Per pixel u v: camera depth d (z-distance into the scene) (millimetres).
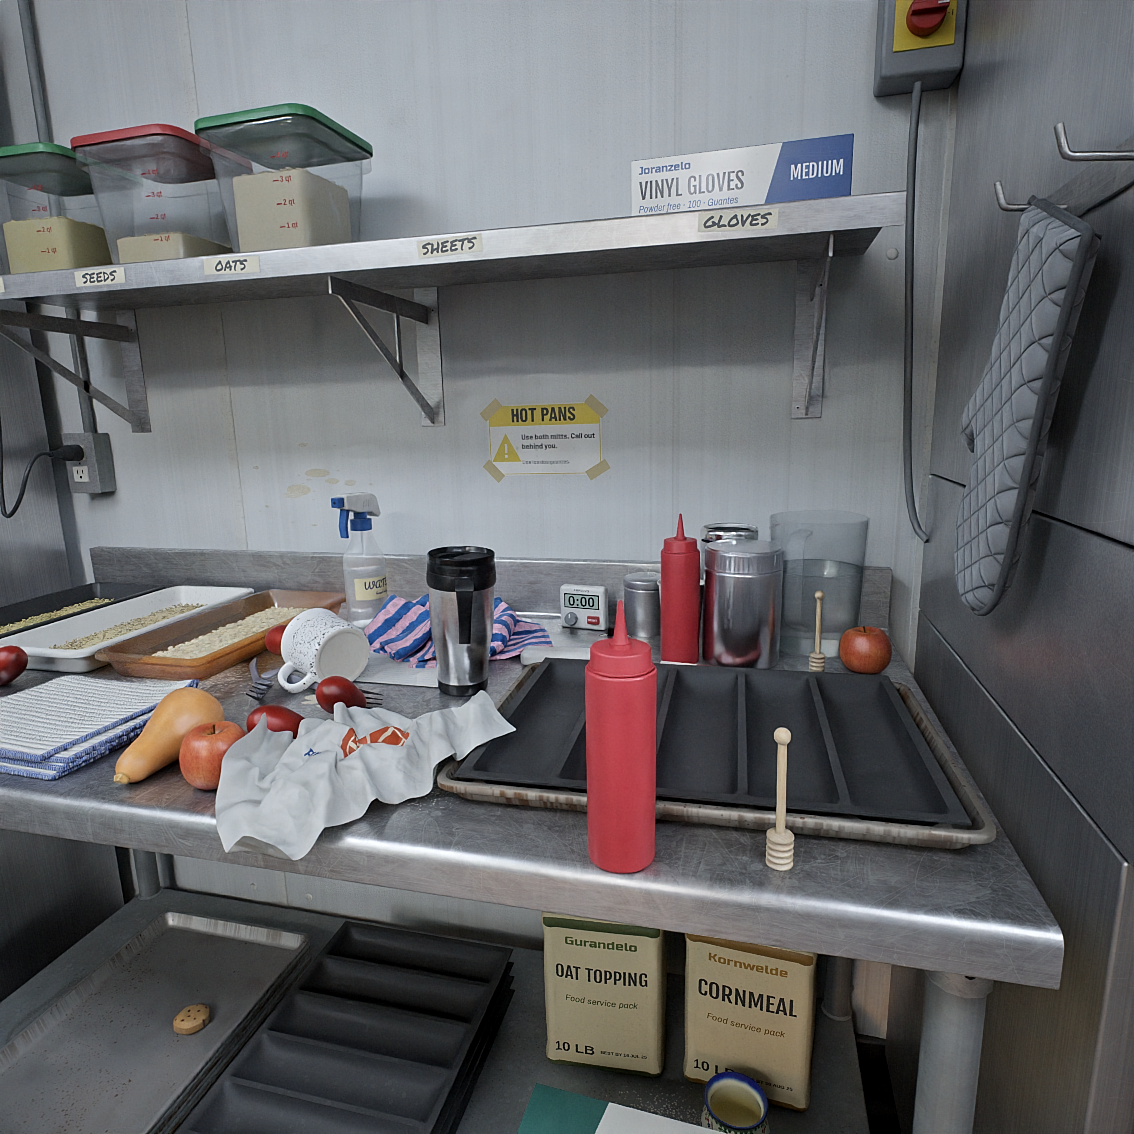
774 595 953
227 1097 999
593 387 1195
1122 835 487
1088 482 552
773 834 551
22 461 1396
